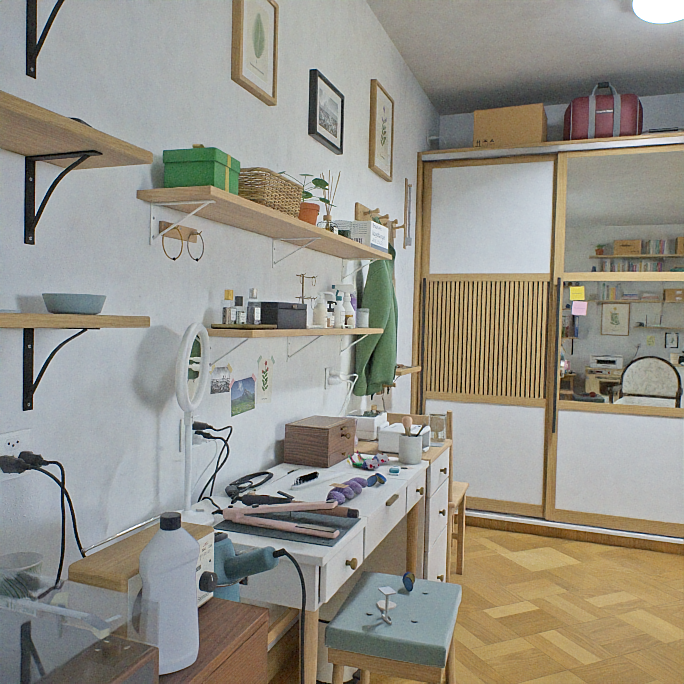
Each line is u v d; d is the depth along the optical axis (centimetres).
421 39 328.4
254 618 109.0
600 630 256.8
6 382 113.5
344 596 219.4
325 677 210.6
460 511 309.4
